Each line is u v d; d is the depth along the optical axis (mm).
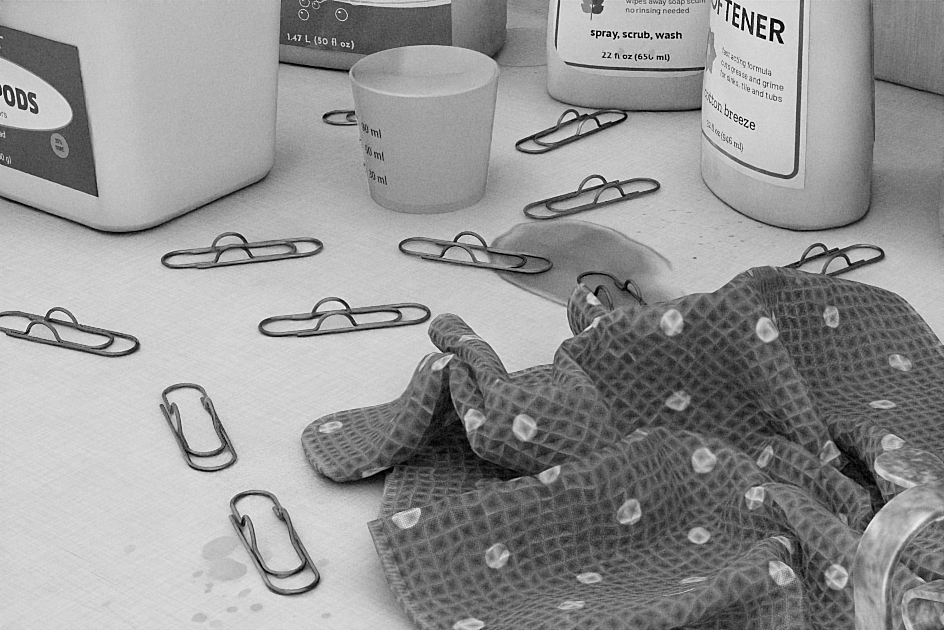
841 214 1030
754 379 826
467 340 849
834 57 1000
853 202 1031
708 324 823
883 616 601
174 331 954
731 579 725
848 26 998
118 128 1013
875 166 1098
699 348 830
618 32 1150
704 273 995
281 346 940
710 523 802
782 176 1023
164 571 790
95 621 763
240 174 1077
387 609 766
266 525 815
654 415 843
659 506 790
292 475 847
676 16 1144
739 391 838
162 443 870
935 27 1166
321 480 843
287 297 981
